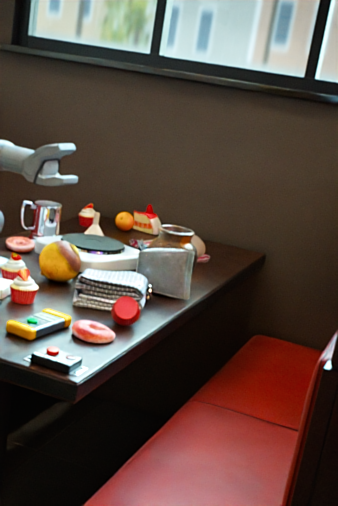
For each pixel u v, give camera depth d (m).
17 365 1.591
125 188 3.005
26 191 3.176
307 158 2.713
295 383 2.479
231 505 1.742
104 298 1.980
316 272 2.797
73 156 3.057
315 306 2.828
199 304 2.199
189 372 3.088
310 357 2.725
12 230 3.247
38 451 2.792
